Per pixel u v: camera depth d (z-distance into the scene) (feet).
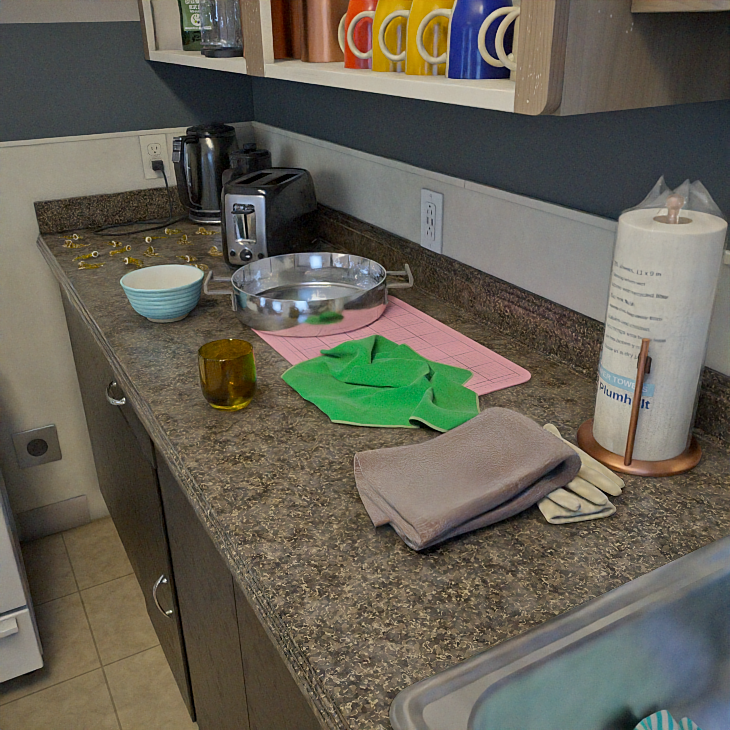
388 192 5.169
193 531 3.522
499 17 2.891
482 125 4.161
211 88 6.766
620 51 2.449
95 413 6.444
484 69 2.952
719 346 3.108
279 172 5.640
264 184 5.525
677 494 2.827
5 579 5.250
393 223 5.202
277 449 3.174
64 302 6.669
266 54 4.228
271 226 5.168
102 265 5.591
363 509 2.777
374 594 2.368
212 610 3.538
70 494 7.527
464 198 4.421
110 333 4.384
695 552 2.494
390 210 5.199
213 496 2.867
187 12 5.986
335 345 4.141
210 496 2.868
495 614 2.280
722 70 2.707
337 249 5.877
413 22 3.173
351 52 3.696
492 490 2.600
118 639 6.246
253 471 3.024
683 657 2.452
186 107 6.720
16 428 7.023
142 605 6.603
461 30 2.930
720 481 2.900
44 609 6.582
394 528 2.604
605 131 3.410
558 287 3.881
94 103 6.347
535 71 2.392
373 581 2.423
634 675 2.338
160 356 4.075
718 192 2.979
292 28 4.606
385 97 4.973
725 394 3.091
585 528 2.651
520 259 4.097
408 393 3.472
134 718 5.538
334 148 5.689
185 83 6.643
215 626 3.561
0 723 5.523
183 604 4.274
